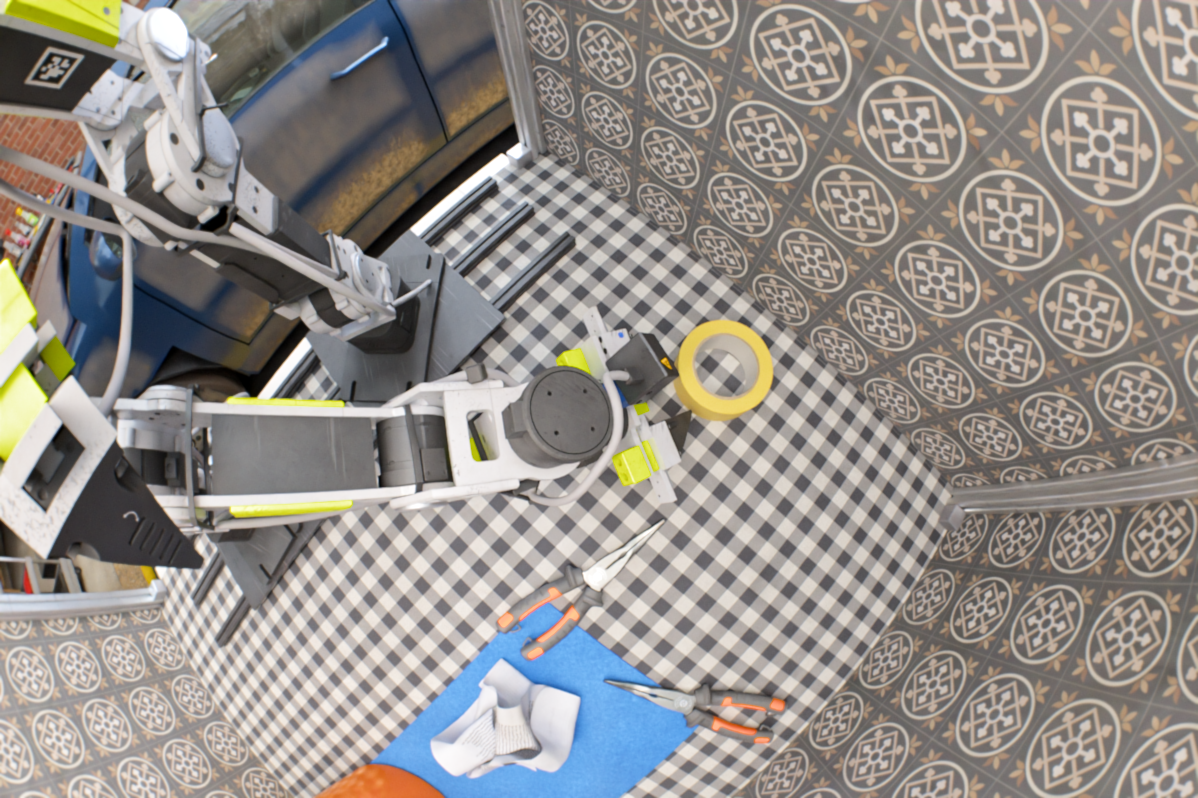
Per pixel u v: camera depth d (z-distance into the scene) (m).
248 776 0.305
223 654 0.405
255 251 0.218
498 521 0.487
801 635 0.451
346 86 0.823
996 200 0.209
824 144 0.296
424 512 0.486
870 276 0.372
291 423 0.222
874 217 0.316
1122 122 0.091
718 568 0.476
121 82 0.094
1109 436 0.220
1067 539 0.264
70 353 0.484
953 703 0.260
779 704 0.406
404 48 0.871
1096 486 0.240
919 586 0.453
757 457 0.510
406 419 0.275
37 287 0.547
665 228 0.586
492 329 0.521
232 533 0.391
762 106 0.309
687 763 0.404
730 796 0.387
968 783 0.168
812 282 0.448
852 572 0.471
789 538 0.484
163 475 0.177
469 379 0.272
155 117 0.109
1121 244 0.138
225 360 1.045
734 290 0.568
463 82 1.135
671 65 0.334
